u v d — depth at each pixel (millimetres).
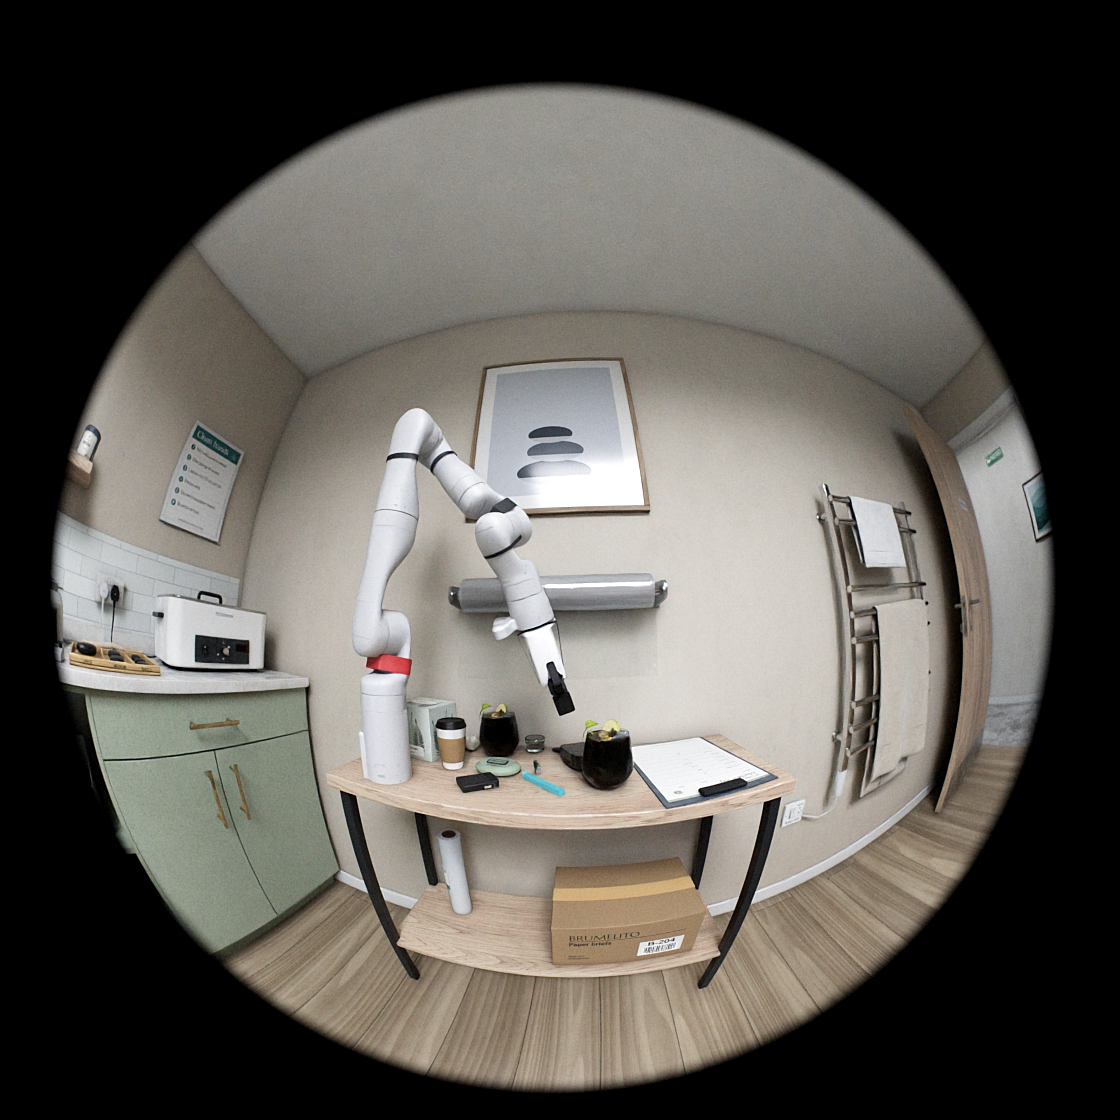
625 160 268
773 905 491
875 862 369
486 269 797
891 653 591
